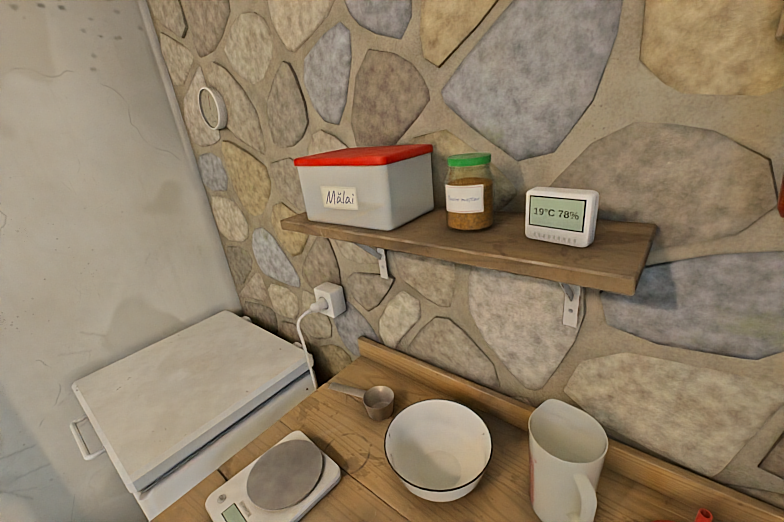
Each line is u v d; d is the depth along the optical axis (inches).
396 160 22.35
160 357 48.81
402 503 25.65
